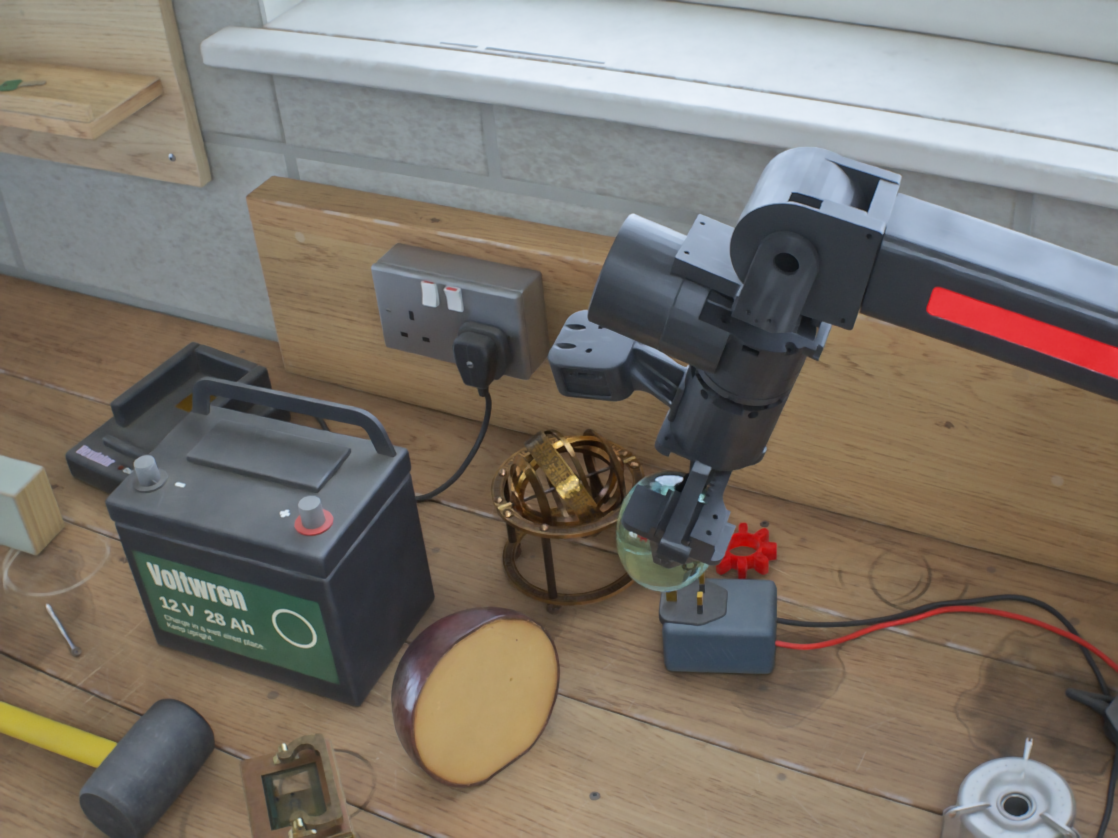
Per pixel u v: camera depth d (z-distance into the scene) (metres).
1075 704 1.060
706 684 1.117
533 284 1.248
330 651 1.097
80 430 1.452
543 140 1.240
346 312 1.402
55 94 1.378
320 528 1.057
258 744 1.108
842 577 1.194
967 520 1.189
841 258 0.721
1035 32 1.122
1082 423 1.083
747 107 1.088
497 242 1.264
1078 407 1.077
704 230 0.787
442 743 1.022
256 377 1.395
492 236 1.272
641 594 1.201
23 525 1.282
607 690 1.122
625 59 1.175
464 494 1.321
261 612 1.106
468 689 1.025
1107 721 1.010
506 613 1.032
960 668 1.102
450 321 1.279
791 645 1.114
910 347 1.121
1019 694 1.075
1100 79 1.084
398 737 1.031
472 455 1.308
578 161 1.235
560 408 1.339
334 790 0.906
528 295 1.244
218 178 1.456
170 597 1.148
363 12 1.311
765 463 1.259
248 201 1.379
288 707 1.136
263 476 1.107
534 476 1.142
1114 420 1.068
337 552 1.054
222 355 1.427
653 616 1.180
